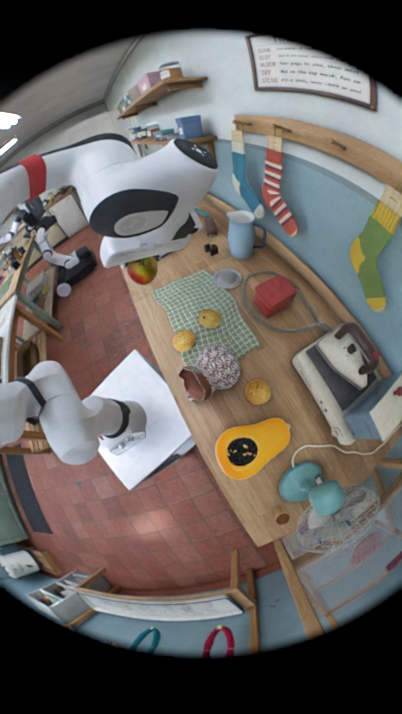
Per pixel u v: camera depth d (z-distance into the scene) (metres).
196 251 0.822
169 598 0.404
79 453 0.266
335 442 0.449
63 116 0.912
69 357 1.776
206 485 1.176
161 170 0.152
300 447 0.466
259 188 0.614
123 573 0.787
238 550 0.888
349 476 0.391
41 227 1.415
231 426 0.524
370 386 0.426
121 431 0.501
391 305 0.370
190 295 0.722
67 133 1.060
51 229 2.507
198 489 1.169
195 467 1.243
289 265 0.725
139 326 1.788
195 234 0.879
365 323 0.504
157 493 1.180
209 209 0.973
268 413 0.523
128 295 1.972
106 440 0.528
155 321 0.699
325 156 0.278
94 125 1.175
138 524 1.065
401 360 0.389
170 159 0.146
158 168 0.149
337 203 0.365
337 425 0.417
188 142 0.149
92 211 0.154
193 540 0.977
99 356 1.723
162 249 0.394
